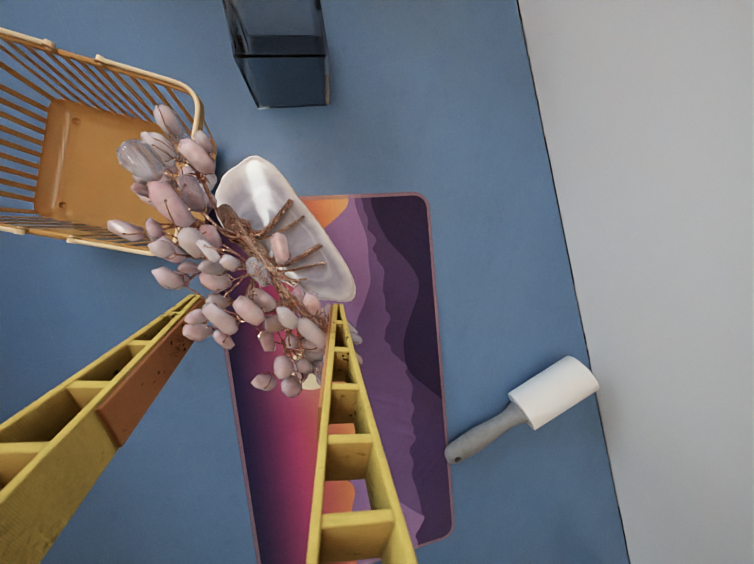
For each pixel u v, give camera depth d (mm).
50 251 266
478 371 379
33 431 56
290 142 306
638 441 381
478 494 393
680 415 317
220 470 315
